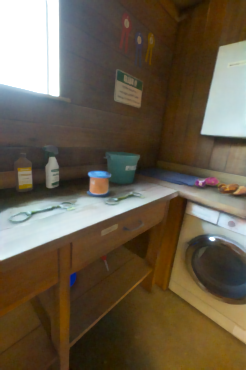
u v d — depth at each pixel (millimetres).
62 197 861
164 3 1450
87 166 1265
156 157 1990
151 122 1745
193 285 1268
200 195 1105
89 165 1284
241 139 1427
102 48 1136
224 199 1070
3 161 889
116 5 1133
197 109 1633
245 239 999
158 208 1088
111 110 1327
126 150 1573
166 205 1168
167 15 1517
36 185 1002
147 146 1801
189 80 1647
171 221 1287
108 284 1140
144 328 1128
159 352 1009
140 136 1671
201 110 1610
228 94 1260
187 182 1370
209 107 1358
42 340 806
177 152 1828
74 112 1107
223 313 1144
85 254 700
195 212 1161
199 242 1145
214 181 1327
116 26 1175
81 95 1114
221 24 1416
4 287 488
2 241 496
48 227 588
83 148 1228
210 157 1611
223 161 1541
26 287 539
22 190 874
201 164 1675
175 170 1849
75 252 656
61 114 1048
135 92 1457
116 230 815
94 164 1338
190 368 950
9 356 740
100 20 1078
